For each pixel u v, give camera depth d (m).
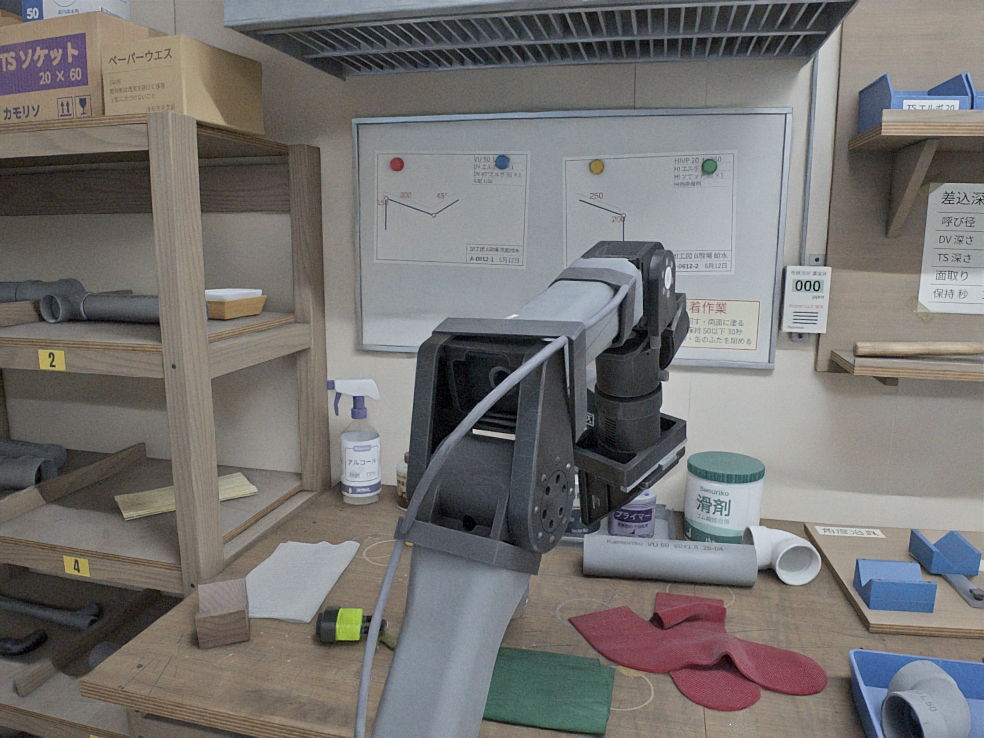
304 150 1.299
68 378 1.603
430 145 1.297
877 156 1.122
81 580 1.707
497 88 1.260
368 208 1.347
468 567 0.393
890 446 1.213
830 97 1.137
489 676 0.403
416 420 0.428
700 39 1.167
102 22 1.060
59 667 1.329
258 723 0.738
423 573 0.406
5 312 1.185
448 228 1.317
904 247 1.137
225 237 1.441
